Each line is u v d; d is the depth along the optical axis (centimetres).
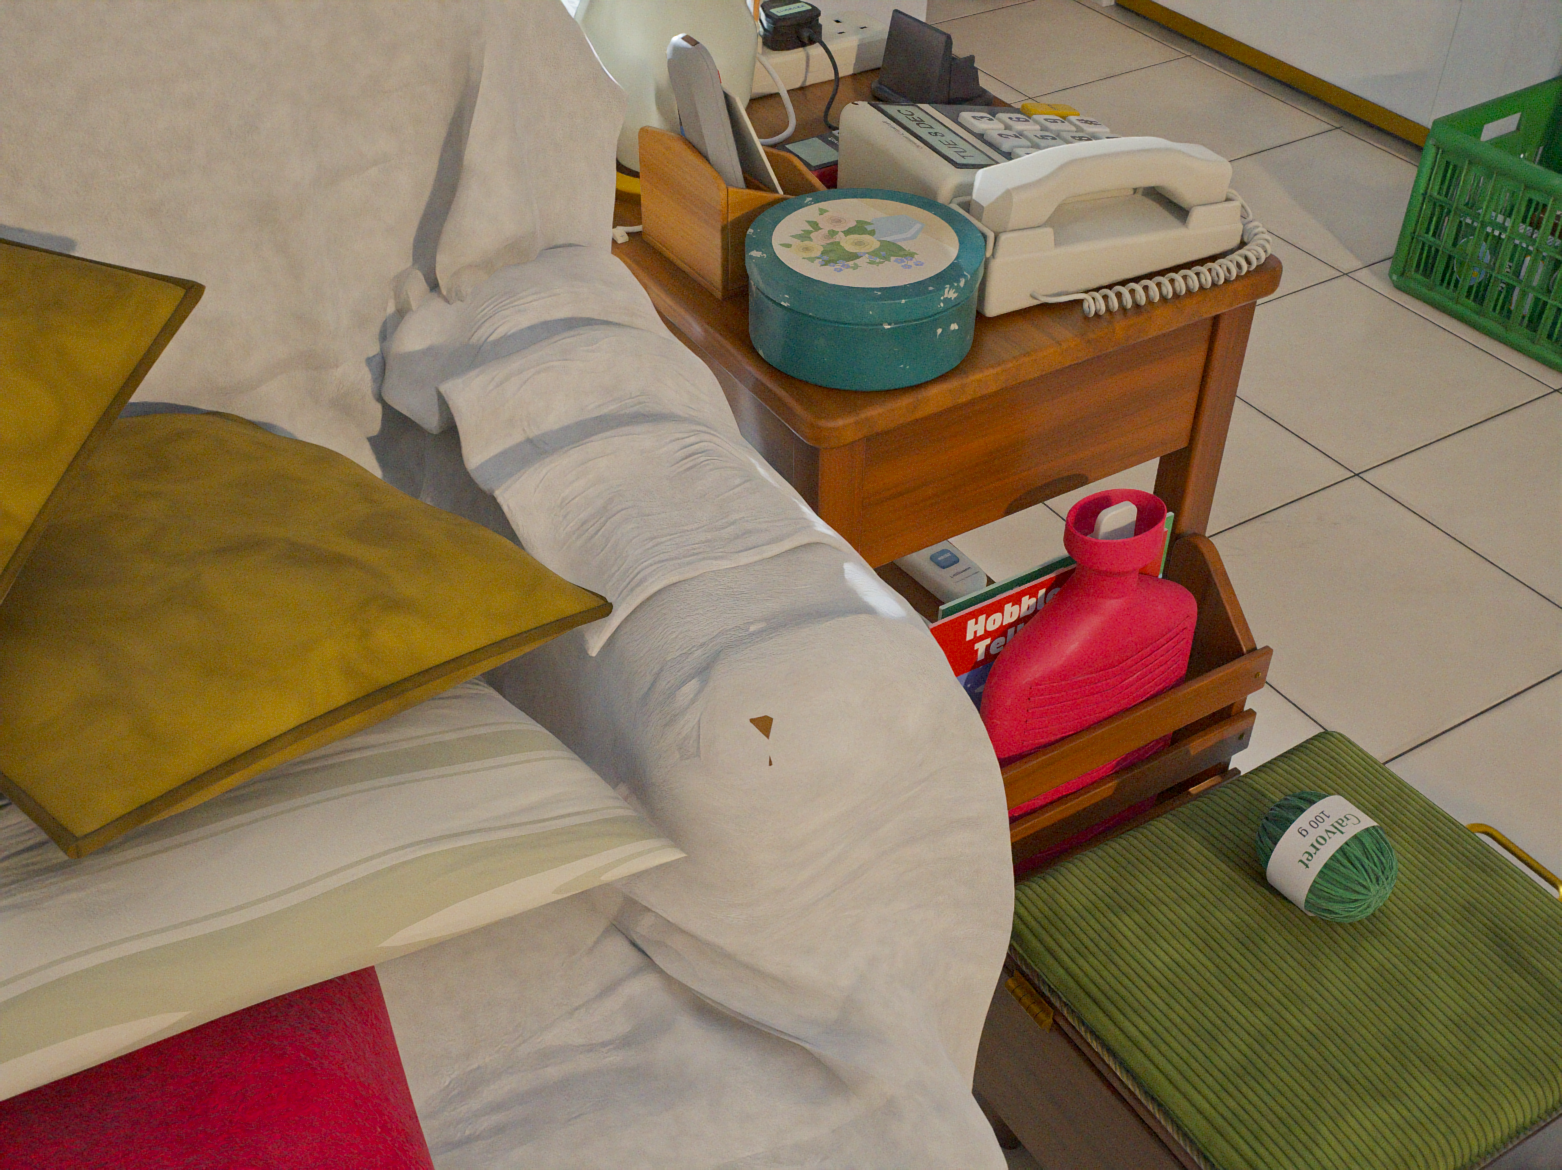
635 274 114.5
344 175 94.0
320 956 70.1
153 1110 68.5
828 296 98.0
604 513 86.9
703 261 110.6
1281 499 195.7
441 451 96.4
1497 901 113.1
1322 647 175.4
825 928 86.5
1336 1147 98.6
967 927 89.8
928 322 99.8
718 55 114.5
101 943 65.3
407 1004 85.9
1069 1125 114.2
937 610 155.2
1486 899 113.2
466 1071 83.5
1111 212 113.0
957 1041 94.9
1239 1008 105.7
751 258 101.5
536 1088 83.3
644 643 83.3
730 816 80.9
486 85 93.5
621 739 86.5
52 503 67.5
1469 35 254.4
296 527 78.7
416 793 76.1
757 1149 79.9
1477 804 158.3
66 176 86.4
